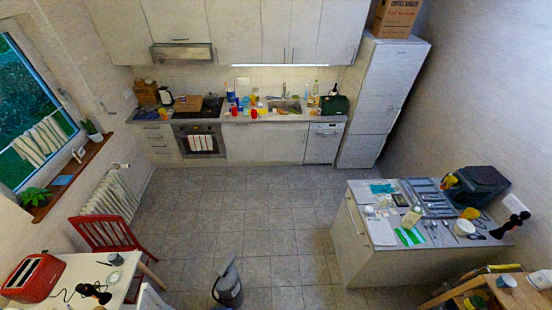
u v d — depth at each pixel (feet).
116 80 7.898
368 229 5.149
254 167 10.721
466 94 6.050
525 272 4.548
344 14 6.980
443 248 4.880
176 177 10.156
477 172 5.130
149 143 9.247
